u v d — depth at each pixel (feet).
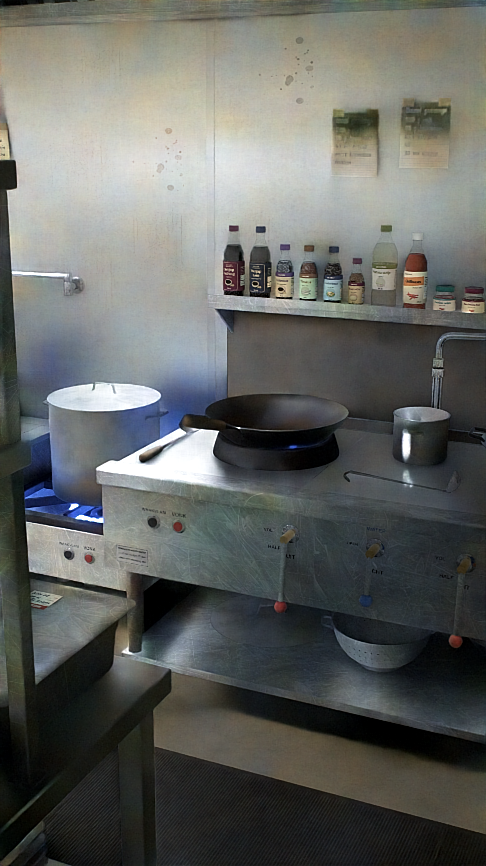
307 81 10.717
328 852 8.212
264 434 9.128
